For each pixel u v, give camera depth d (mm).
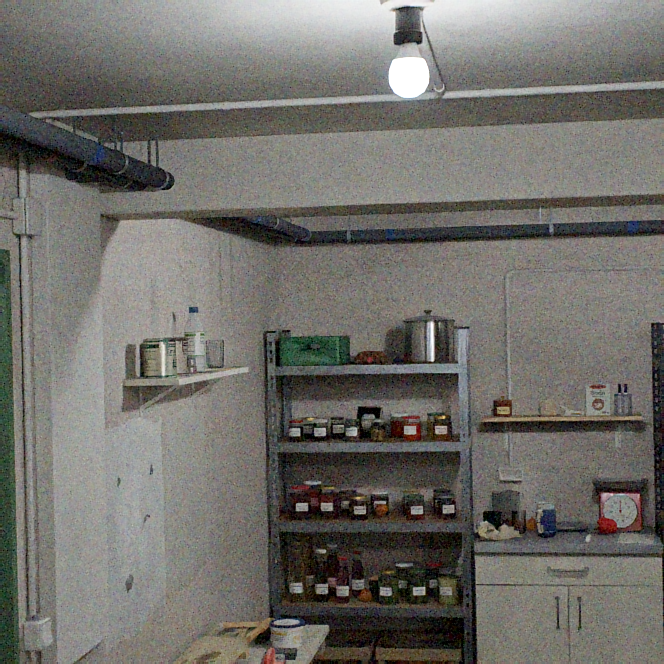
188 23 2176
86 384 3323
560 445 6046
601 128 3344
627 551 5472
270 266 6037
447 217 6116
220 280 5025
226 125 3302
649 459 5986
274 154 3474
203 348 4297
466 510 6067
